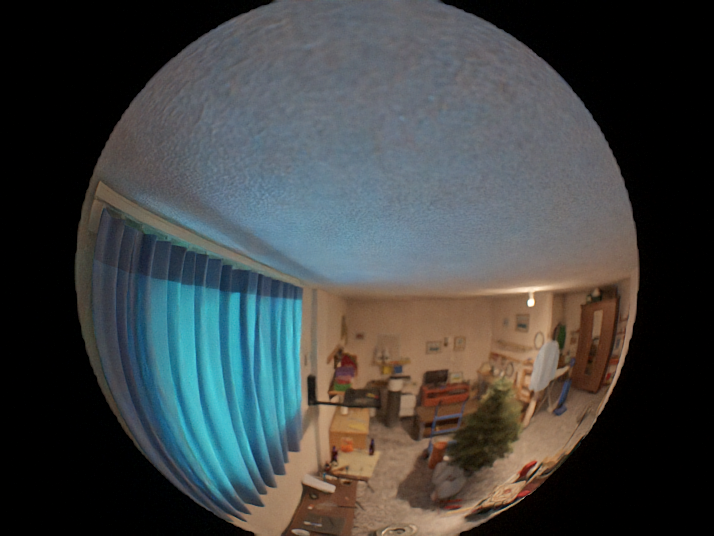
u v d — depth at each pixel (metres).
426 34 0.051
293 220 0.341
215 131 0.126
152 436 0.122
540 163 0.139
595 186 0.112
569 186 0.149
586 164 0.092
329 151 0.176
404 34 0.055
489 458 1.295
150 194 0.187
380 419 3.898
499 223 0.308
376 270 0.810
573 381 2.567
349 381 2.351
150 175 0.147
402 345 4.483
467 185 0.215
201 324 0.364
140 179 0.144
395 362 4.270
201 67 0.050
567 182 0.144
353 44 0.067
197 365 0.350
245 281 0.570
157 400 0.199
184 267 0.338
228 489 0.231
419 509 1.090
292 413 0.827
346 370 2.761
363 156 0.183
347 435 2.152
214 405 0.351
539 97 0.062
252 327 0.602
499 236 0.370
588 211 0.176
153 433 0.128
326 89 0.105
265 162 0.185
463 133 0.136
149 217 0.237
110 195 0.116
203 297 0.374
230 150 0.156
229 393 0.451
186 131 0.111
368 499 1.443
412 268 0.752
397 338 4.507
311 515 0.638
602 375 1.315
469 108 0.108
